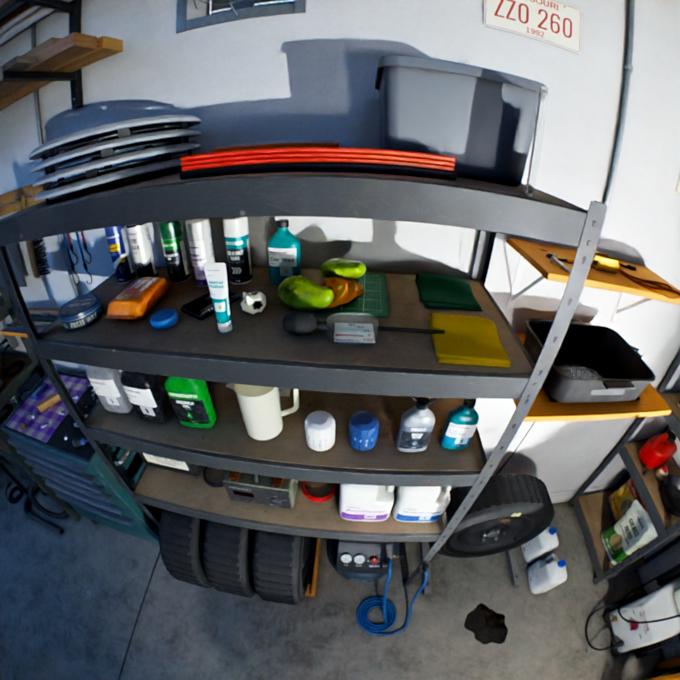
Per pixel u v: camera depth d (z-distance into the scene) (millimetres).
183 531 1079
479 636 1126
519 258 902
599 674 777
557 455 1453
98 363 621
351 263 762
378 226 889
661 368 1092
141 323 680
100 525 1487
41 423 1009
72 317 623
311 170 437
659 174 661
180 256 825
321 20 568
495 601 1278
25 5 320
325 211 422
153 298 721
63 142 369
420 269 953
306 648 1114
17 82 441
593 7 424
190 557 1047
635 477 1188
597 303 954
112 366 621
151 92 667
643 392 783
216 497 1076
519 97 401
